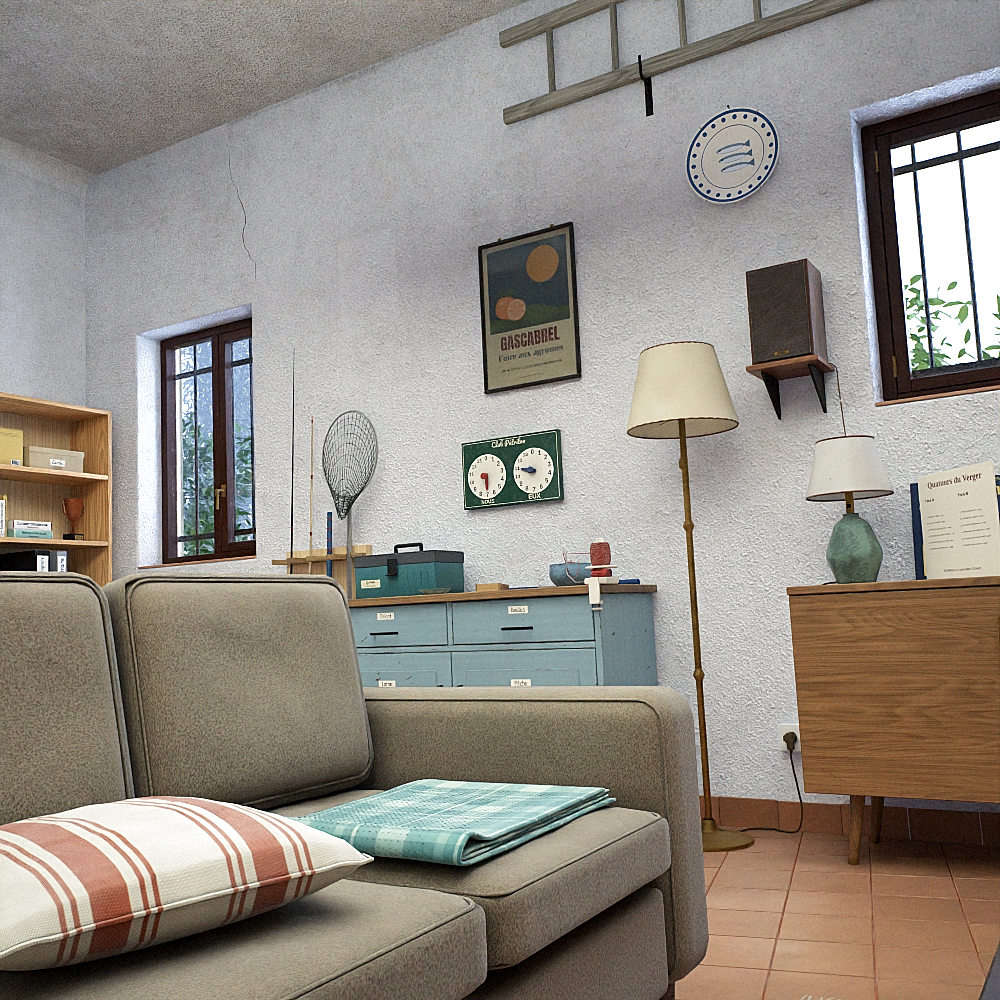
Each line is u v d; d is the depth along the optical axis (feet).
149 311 16.970
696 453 11.768
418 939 3.387
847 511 10.163
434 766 6.108
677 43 12.279
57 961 2.833
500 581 13.026
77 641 4.721
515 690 6.015
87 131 16.408
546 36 13.081
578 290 12.740
